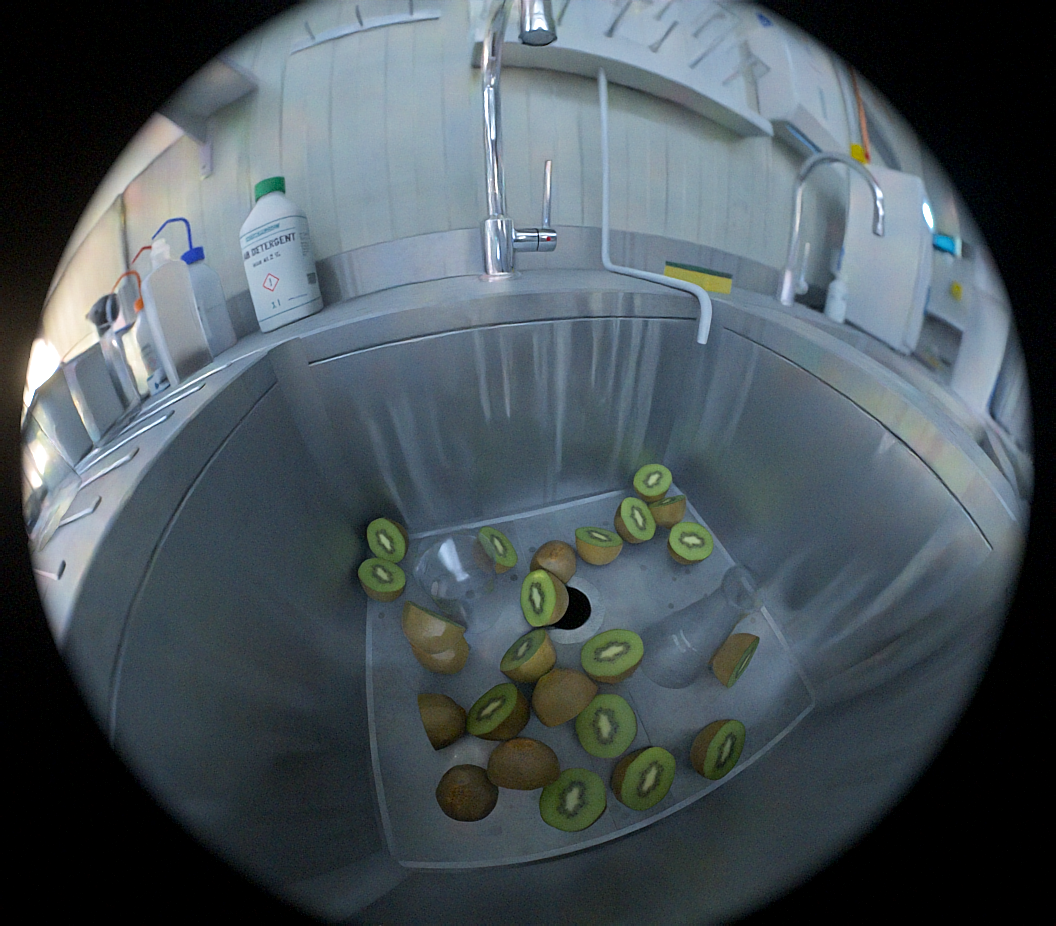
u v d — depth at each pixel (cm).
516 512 40.8
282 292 26.2
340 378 24.2
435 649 20.3
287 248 23.6
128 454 7.0
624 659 21.9
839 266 47.3
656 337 29.9
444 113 25.4
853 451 15.5
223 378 14.6
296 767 8.5
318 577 21.8
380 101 20.7
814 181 35.2
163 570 6.4
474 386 28.6
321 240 33.2
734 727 14.9
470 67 19.8
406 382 26.4
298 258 25.6
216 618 9.0
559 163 34.9
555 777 14.4
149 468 6.6
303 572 19.7
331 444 27.6
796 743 11.3
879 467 13.0
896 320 31.6
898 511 11.1
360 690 21.2
